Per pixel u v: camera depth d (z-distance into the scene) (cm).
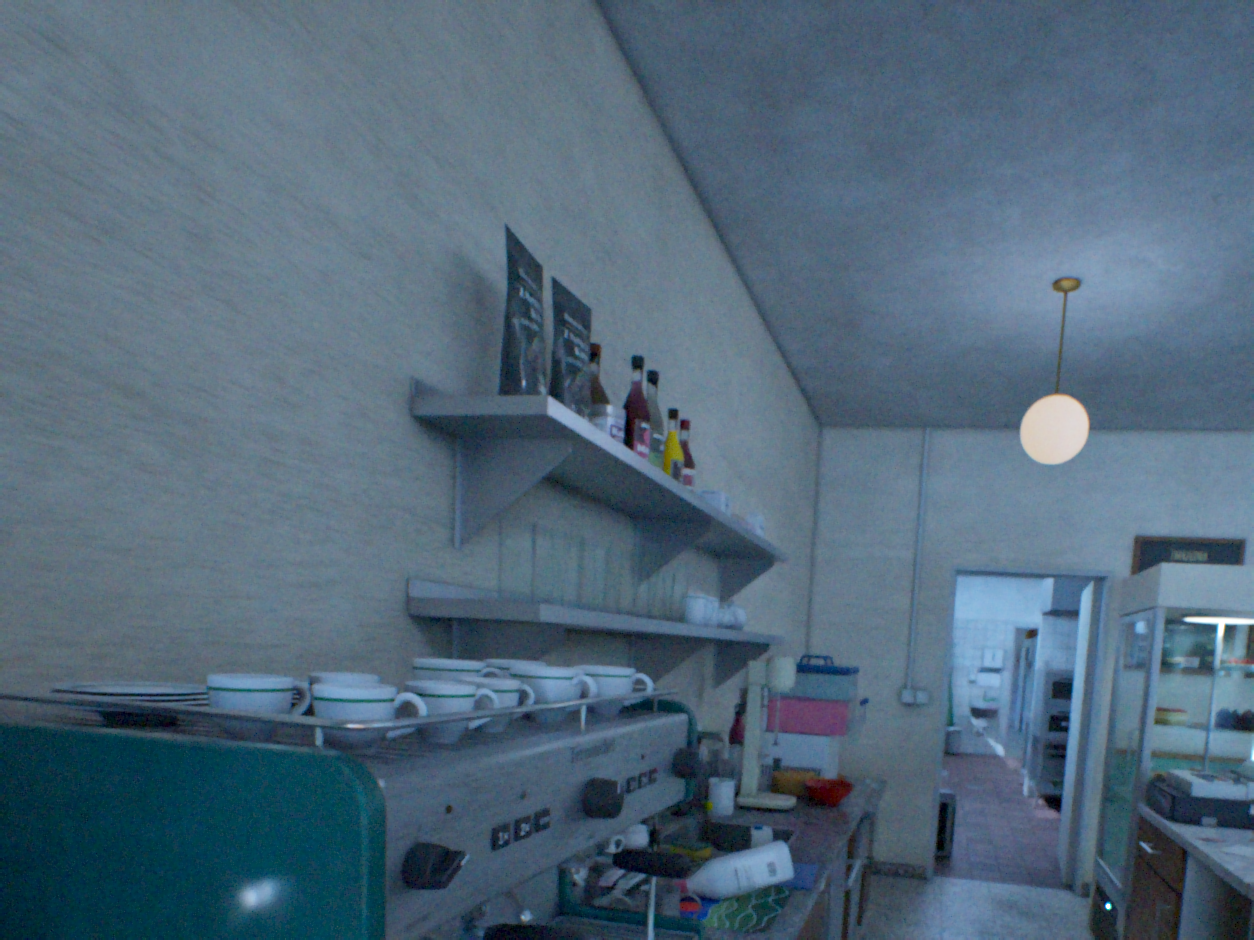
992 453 485.5
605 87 186.3
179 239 89.7
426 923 58.1
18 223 74.8
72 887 55.1
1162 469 467.6
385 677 128.3
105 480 83.7
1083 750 509.5
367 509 121.3
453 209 135.7
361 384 118.0
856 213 257.2
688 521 223.8
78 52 78.7
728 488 313.8
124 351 84.7
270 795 51.3
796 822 251.4
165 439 89.6
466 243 139.8
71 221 79.1
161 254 87.9
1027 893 497.3
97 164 81.1
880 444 498.1
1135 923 319.9
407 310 126.5
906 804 514.3
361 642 122.3
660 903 142.7
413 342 128.4
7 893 56.3
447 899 60.5
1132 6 172.0
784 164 233.6
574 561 190.2
